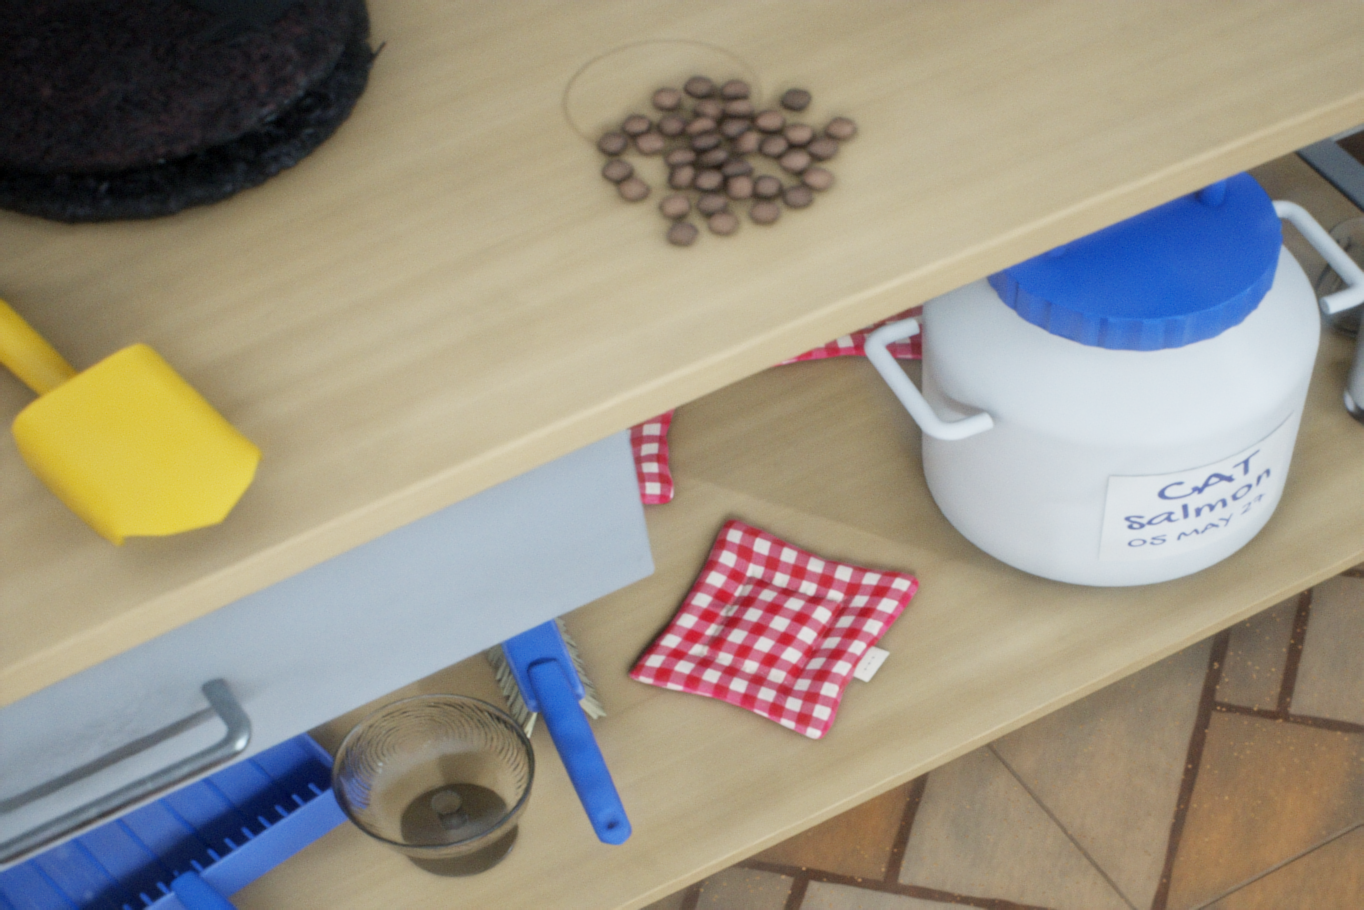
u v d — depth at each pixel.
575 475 1.042
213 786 1.593
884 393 1.747
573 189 1.045
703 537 1.688
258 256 1.031
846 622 1.638
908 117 1.062
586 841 1.571
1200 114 1.060
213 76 0.995
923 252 1.021
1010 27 1.090
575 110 1.070
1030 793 1.841
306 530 0.957
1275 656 1.896
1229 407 1.481
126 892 1.554
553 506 1.054
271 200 1.048
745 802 1.583
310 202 1.046
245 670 1.040
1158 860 1.810
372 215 1.041
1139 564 1.618
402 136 1.065
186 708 1.041
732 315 1.006
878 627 1.633
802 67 1.080
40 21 1.011
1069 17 1.093
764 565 1.665
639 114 1.067
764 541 1.670
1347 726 1.863
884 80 1.074
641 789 1.590
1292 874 1.801
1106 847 1.817
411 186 1.049
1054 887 1.801
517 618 1.118
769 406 1.744
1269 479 1.593
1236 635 1.907
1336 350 1.759
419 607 1.068
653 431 1.720
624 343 1.000
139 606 0.941
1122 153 1.048
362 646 1.071
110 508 0.919
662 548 1.684
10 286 1.028
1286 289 1.507
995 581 1.664
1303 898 1.791
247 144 1.041
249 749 1.095
